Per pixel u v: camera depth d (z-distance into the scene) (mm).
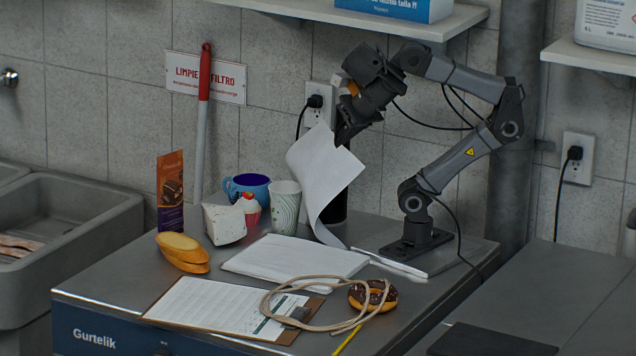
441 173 3577
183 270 3531
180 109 4246
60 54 4375
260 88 4111
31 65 4433
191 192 4311
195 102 4217
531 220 3867
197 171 4213
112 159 4400
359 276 3538
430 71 3492
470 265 3579
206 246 3660
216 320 3306
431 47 3751
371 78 3499
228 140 4205
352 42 3948
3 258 4117
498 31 3760
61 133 4456
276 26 4034
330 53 3986
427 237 3634
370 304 3351
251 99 4134
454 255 3625
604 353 3238
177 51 4193
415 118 3930
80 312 3407
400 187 3629
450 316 3370
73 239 4084
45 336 4077
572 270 3606
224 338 3250
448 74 3495
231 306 3369
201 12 4125
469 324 3314
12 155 4562
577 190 3788
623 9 3404
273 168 4166
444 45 3817
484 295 3470
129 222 4299
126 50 4270
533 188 3839
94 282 3464
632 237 3682
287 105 4089
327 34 3974
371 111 3544
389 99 3523
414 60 3498
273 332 3265
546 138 3786
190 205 4325
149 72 4257
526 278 3558
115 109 4345
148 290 3436
